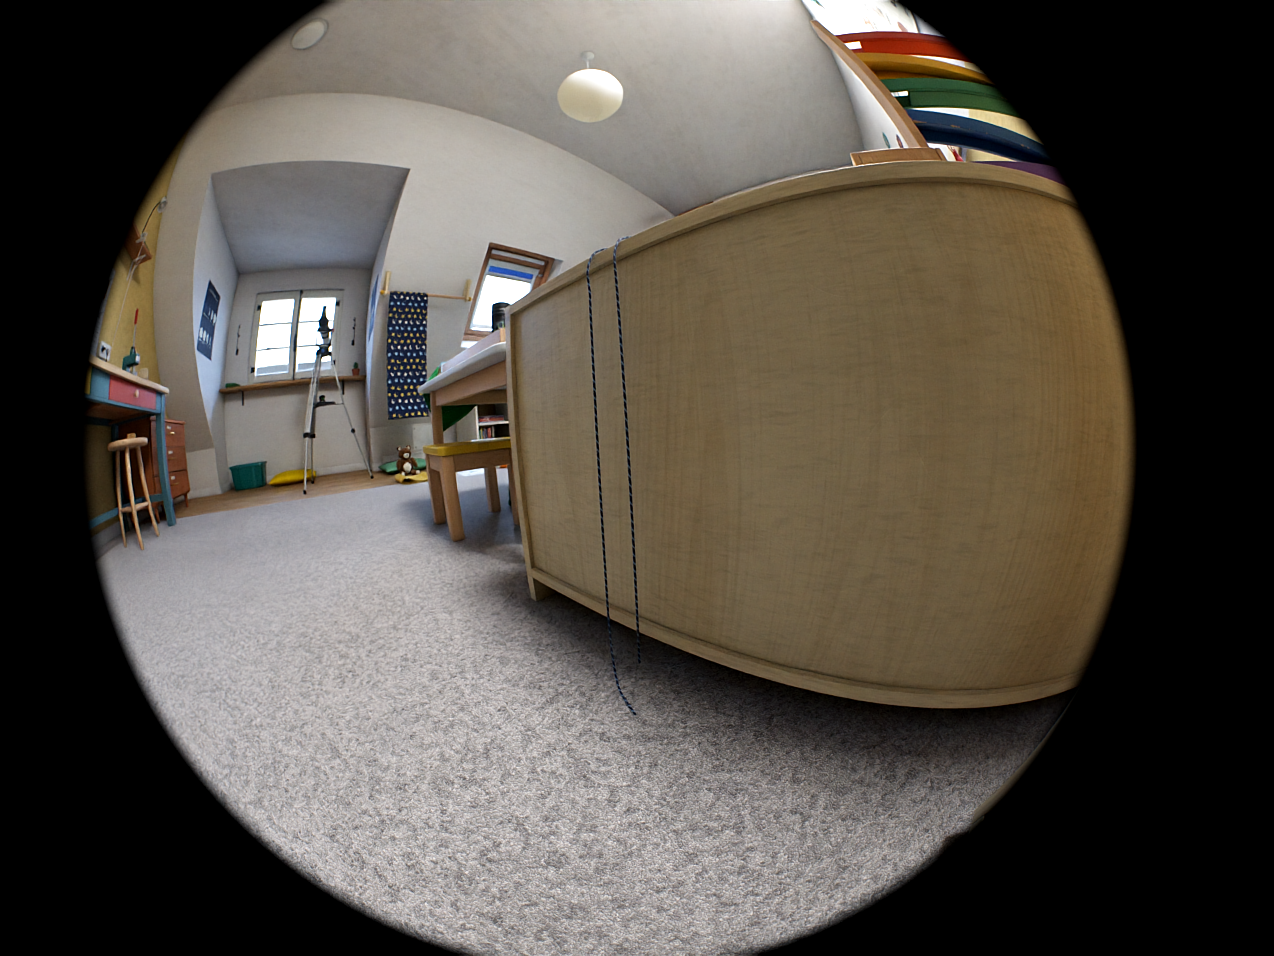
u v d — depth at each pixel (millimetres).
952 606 136
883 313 172
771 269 228
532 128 1671
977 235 91
